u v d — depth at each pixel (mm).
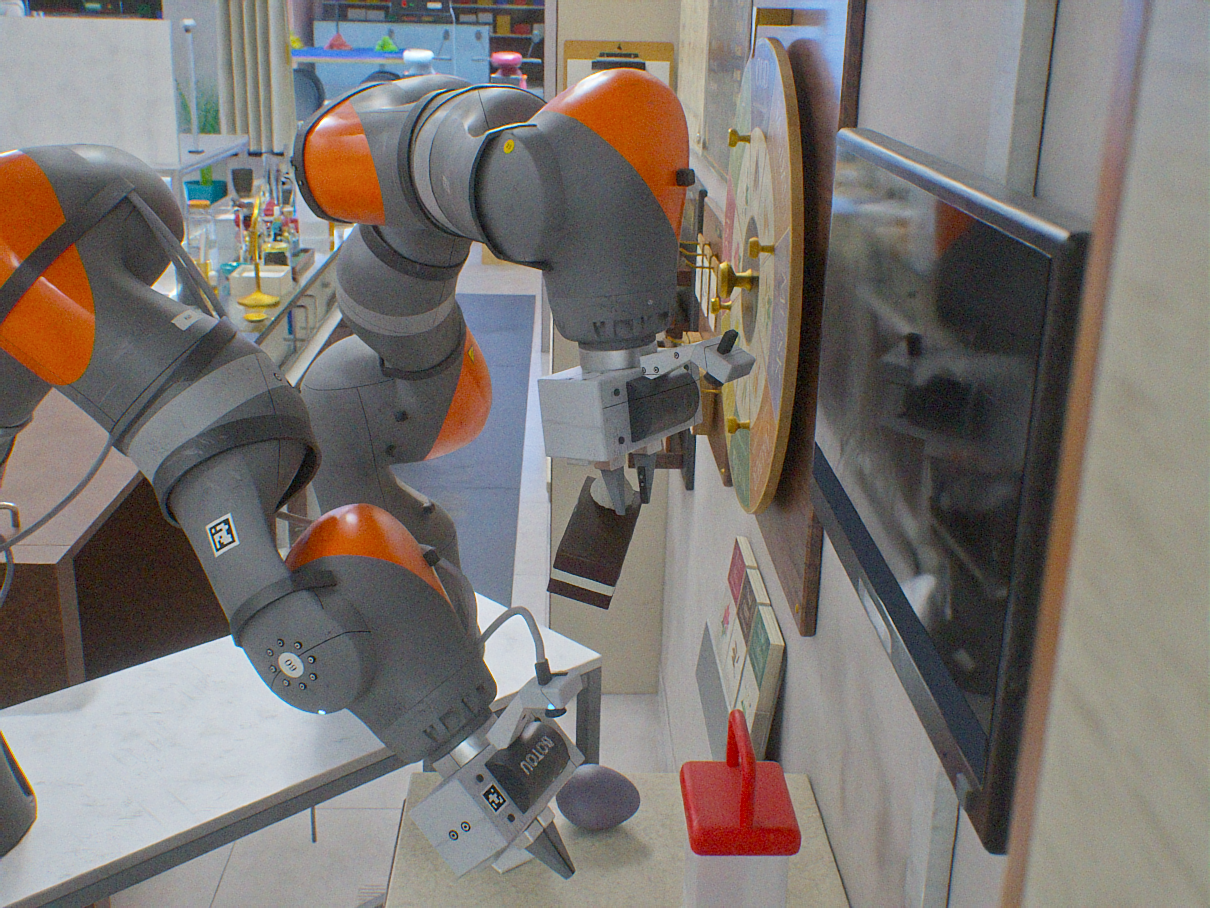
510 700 1737
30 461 2156
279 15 8898
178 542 2798
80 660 1875
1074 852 238
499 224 1014
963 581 659
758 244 1361
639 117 1001
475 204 1033
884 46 1093
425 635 1039
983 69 838
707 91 2211
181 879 2545
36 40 5785
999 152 750
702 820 916
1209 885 183
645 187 1003
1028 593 582
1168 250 205
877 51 1117
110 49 5804
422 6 9488
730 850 907
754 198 1508
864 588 869
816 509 1033
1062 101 706
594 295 1027
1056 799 250
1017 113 729
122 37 5785
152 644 2869
